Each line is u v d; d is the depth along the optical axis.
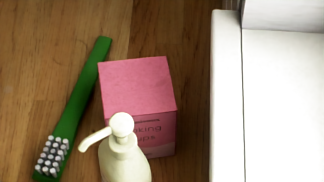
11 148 0.877
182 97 0.955
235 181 0.642
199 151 0.906
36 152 0.877
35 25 1.003
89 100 0.935
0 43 0.976
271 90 0.712
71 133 0.886
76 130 0.893
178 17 1.044
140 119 0.806
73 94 0.924
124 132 0.659
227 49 0.739
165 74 0.837
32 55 0.970
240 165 0.653
